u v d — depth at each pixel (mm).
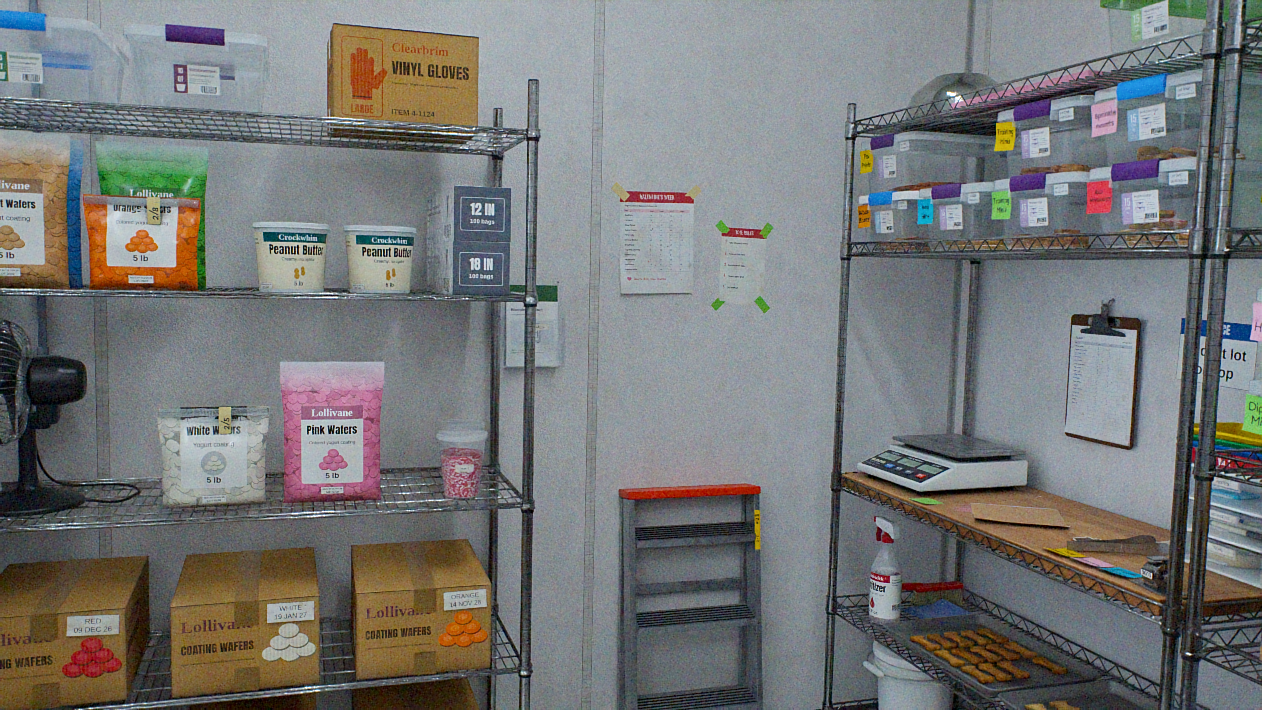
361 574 2340
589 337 2792
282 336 2559
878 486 2725
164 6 2415
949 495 2633
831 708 2960
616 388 2829
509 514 2772
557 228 2740
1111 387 2499
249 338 2536
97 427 2452
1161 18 1831
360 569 2378
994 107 2347
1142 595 1847
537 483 2787
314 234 2175
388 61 2214
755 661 2873
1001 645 2655
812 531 3050
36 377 2089
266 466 2575
